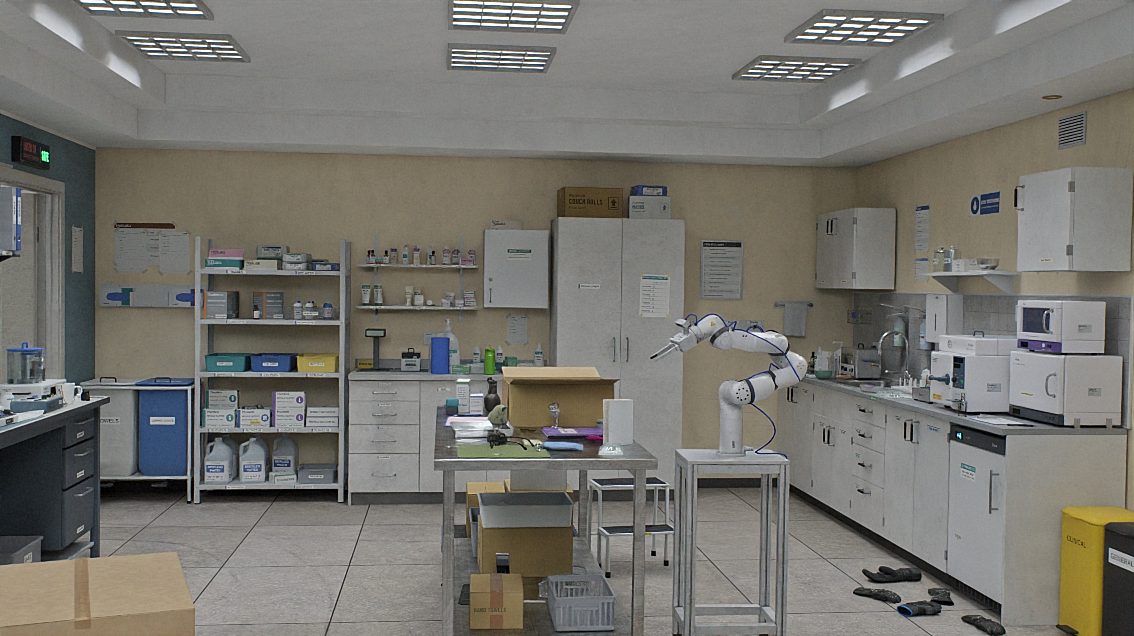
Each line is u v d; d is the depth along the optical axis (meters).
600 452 4.030
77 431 5.446
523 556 4.756
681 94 7.432
